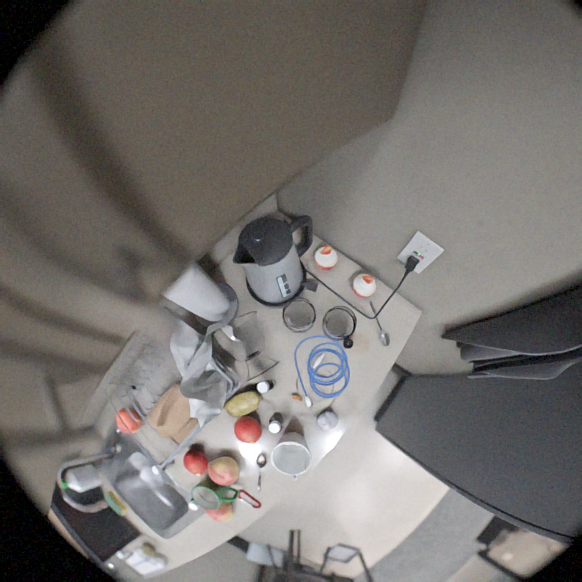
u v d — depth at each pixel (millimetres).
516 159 173
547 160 135
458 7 63
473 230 308
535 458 166
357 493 899
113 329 75
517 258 268
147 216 70
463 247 349
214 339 515
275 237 408
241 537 592
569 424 140
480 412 478
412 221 397
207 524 234
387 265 565
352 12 59
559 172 129
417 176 314
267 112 88
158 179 64
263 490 337
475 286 390
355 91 130
